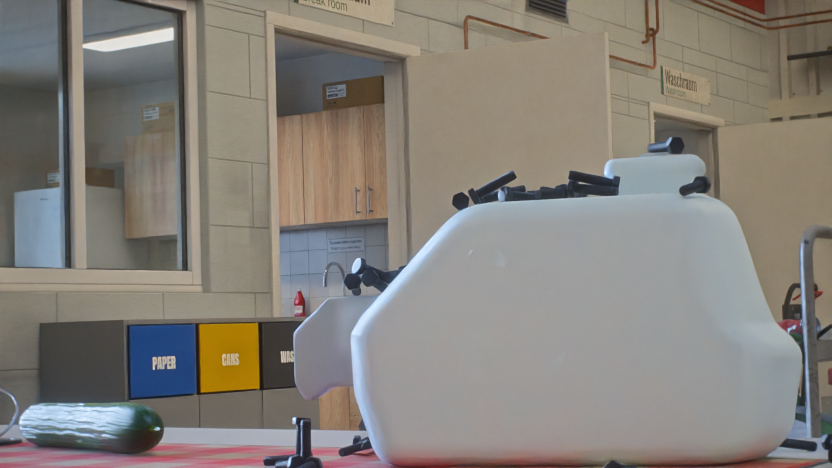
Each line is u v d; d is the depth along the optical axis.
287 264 9.832
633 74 8.689
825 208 9.249
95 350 4.830
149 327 4.833
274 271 5.954
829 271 9.222
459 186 6.645
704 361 0.829
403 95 6.859
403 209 6.823
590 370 0.846
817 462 0.842
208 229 5.684
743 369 0.823
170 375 4.898
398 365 0.879
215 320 5.112
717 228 0.847
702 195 0.878
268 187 5.973
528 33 7.652
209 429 1.315
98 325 4.826
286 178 9.443
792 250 9.338
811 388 2.738
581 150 6.370
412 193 6.759
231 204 5.791
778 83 10.362
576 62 6.397
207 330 5.054
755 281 0.869
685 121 9.305
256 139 5.934
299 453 0.890
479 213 0.872
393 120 6.885
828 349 2.874
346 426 8.804
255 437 1.195
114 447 1.040
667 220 0.839
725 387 0.825
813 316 2.747
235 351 5.161
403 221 6.820
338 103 9.258
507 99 6.548
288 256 9.829
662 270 0.838
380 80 9.093
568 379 0.850
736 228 0.869
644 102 8.792
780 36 10.332
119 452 1.054
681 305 0.834
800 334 2.799
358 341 0.891
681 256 0.835
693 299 0.832
